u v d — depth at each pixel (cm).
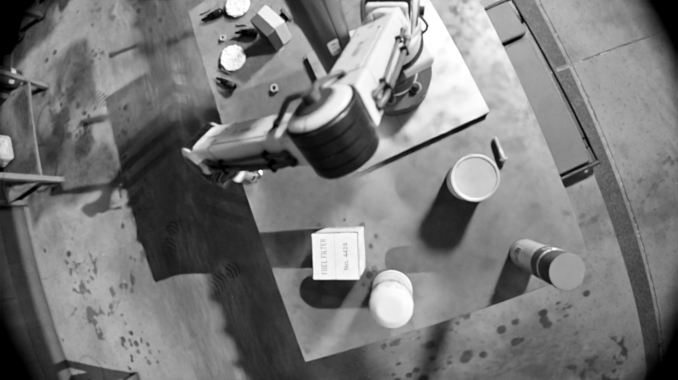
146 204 183.4
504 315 146.4
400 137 73.4
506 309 146.4
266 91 81.3
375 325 74.8
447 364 150.5
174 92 181.9
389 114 72.7
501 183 70.5
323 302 77.2
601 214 139.3
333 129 24.0
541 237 68.6
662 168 133.7
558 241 67.9
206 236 175.5
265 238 80.3
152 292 181.4
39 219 201.5
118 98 189.8
